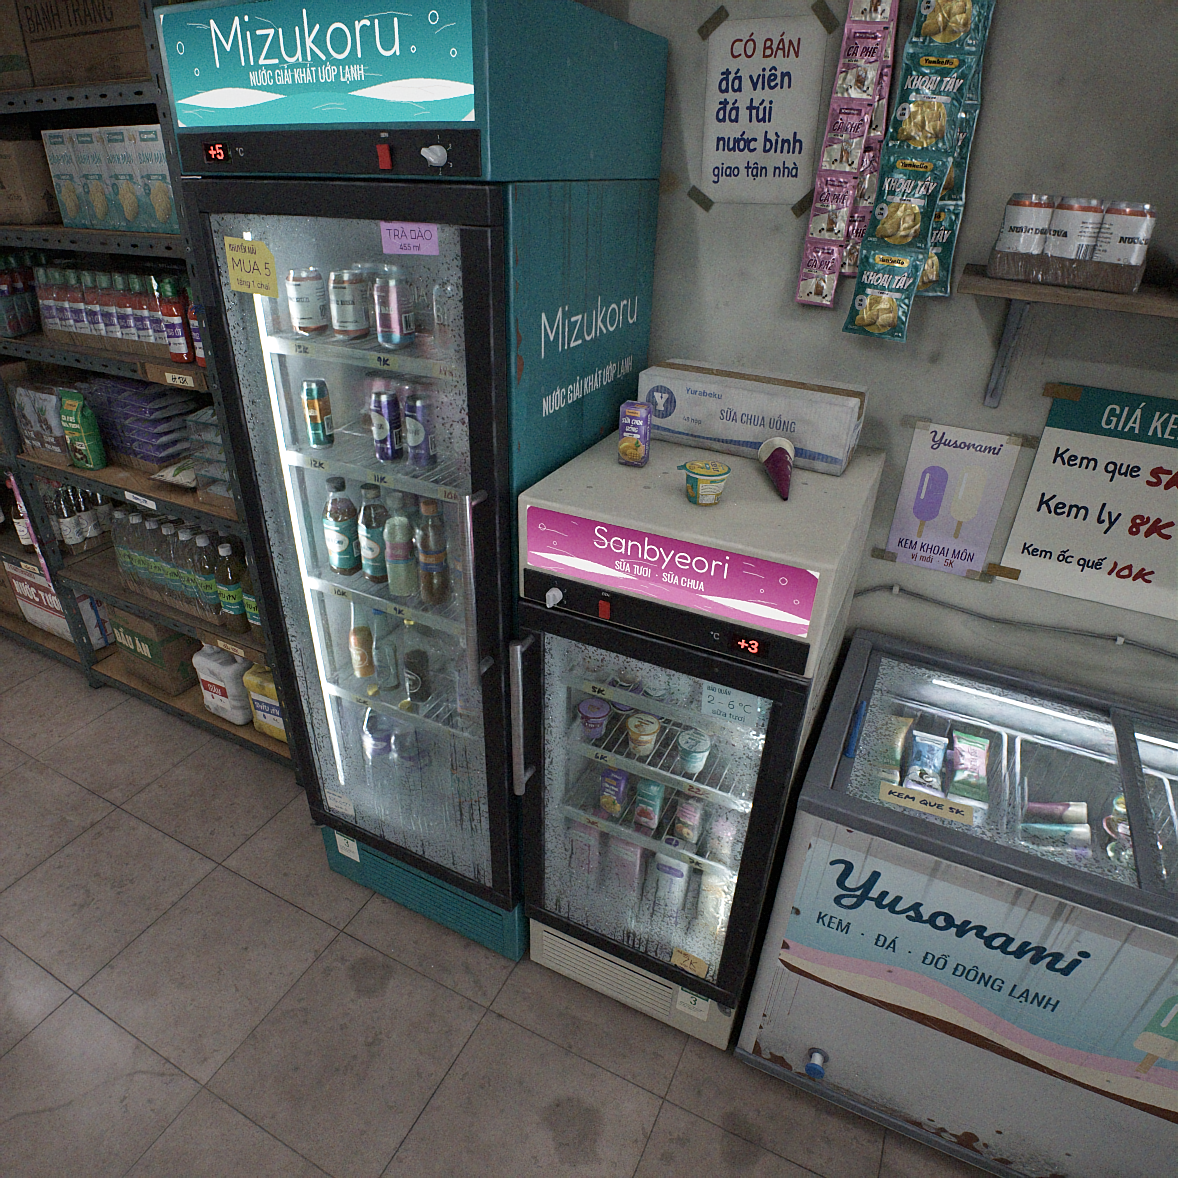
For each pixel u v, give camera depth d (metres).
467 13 0.886
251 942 1.898
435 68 0.933
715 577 1.105
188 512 2.018
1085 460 1.342
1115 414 1.289
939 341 1.370
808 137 1.317
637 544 1.141
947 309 1.341
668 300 1.563
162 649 2.492
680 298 1.550
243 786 2.372
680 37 1.336
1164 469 1.290
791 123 1.319
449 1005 1.774
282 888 2.045
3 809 2.244
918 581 1.587
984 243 1.271
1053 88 1.135
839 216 1.320
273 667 2.155
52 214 1.908
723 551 1.081
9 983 1.764
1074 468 1.356
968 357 1.360
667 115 1.405
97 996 1.750
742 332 1.525
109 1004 1.735
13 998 1.731
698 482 1.156
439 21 0.904
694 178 1.435
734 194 1.414
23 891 1.994
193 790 2.349
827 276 1.376
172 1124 1.516
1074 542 1.410
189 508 2.013
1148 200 1.142
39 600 2.818
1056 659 1.526
